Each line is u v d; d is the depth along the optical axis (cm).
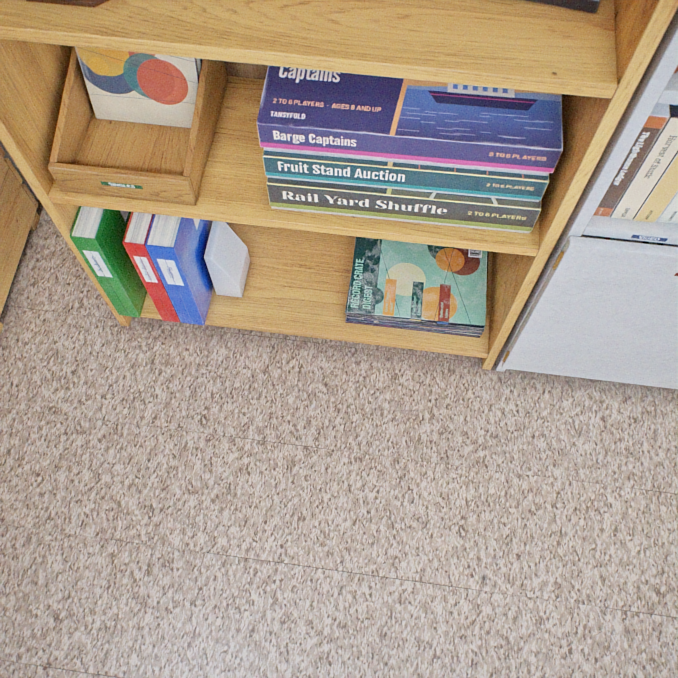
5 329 152.5
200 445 141.7
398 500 137.0
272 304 146.5
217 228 136.6
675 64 72.1
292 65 79.2
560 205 95.5
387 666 124.8
